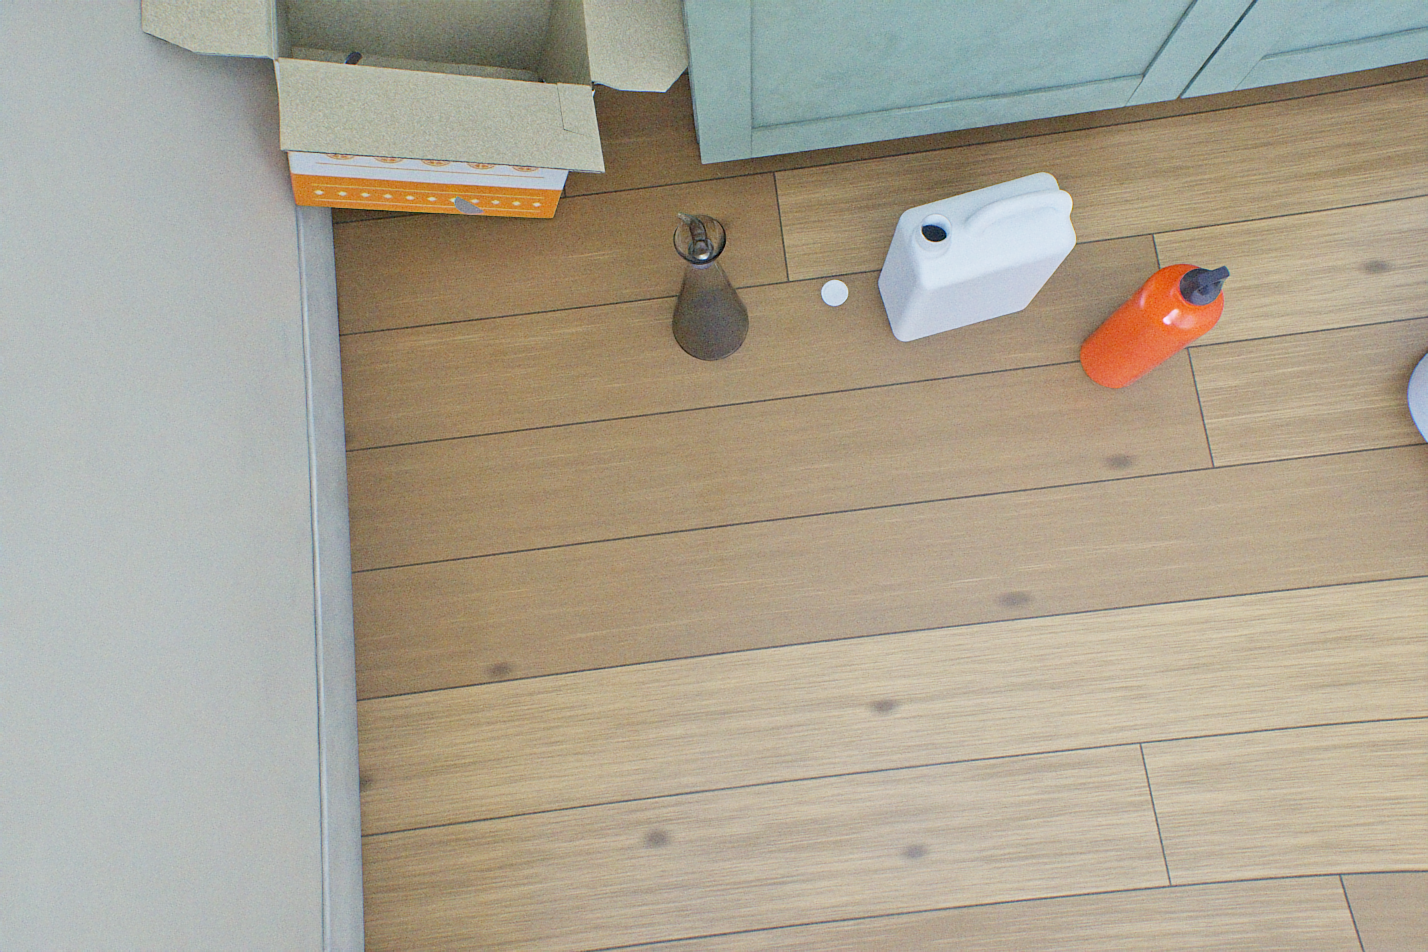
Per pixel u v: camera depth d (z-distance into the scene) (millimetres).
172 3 911
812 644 1149
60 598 699
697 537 1176
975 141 1259
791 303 1227
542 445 1202
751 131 1101
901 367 1207
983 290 1086
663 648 1153
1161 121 1256
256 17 925
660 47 1039
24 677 660
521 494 1192
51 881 669
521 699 1147
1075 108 1140
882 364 1209
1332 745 1114
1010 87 1089
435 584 1175
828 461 1188
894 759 1123
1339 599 1143
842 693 1138
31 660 667
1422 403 1134
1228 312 1208
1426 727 1116
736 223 1248
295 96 907
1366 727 1117
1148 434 1183
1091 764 1117
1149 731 1121
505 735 1140
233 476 948
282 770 976
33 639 670
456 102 953
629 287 1237
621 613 1162
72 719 698
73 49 802
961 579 1158
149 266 856
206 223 962
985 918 1091
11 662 651
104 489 758
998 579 1157
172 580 830
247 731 920
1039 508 1171
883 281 1186
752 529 1176
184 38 906
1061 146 1254
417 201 1171
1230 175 1240
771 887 1102
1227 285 1214
